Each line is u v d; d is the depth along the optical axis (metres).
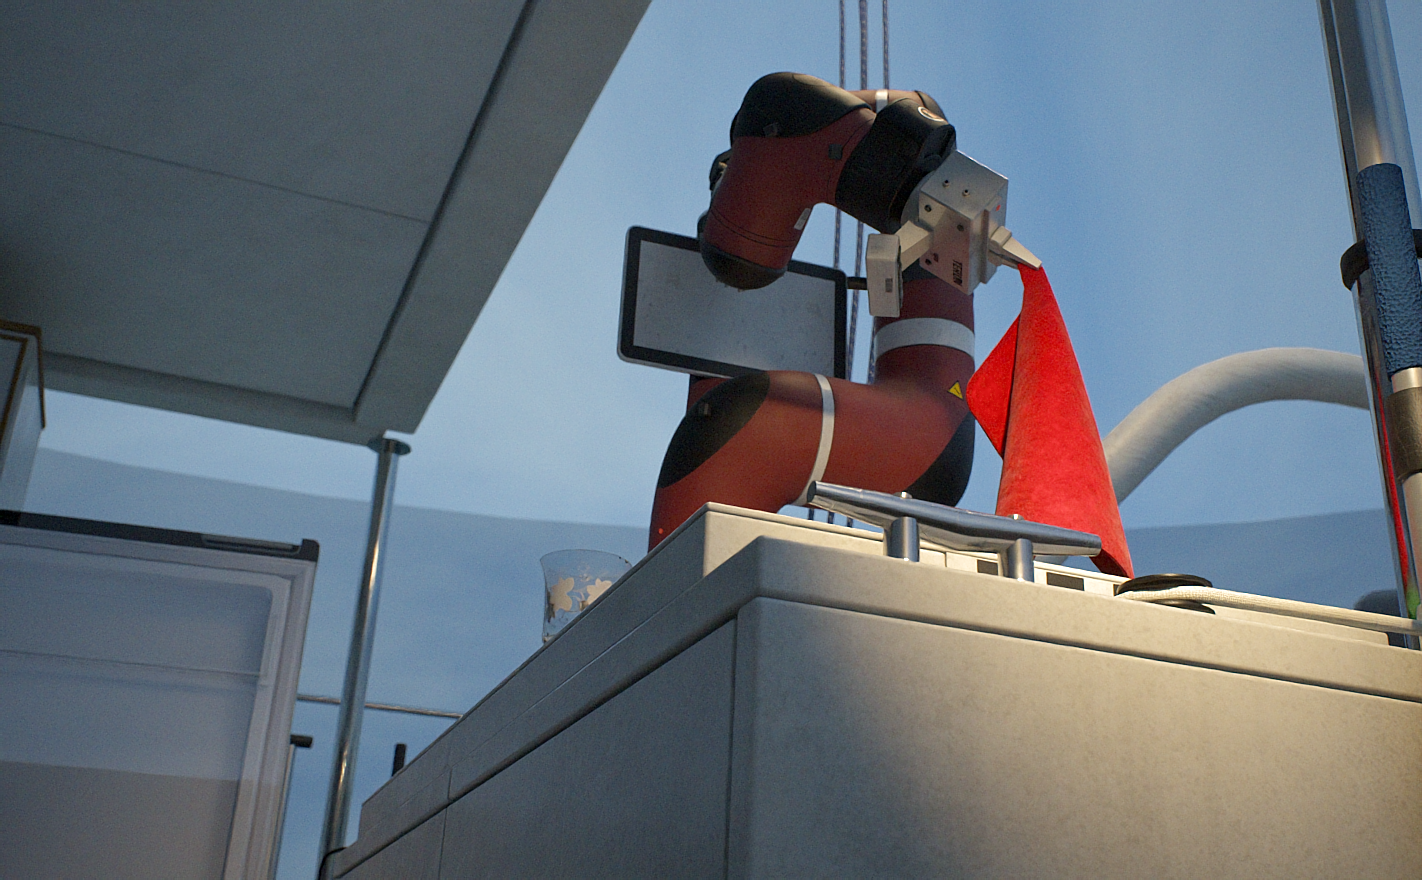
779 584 0.669
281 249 3.052
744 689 0.654
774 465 1.407
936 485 1.453
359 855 1.604
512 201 2.767
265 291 3.222
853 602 0.680
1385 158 0.902
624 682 0.827
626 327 1.517
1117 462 2.191
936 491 1.456
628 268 1.544
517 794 1.001
